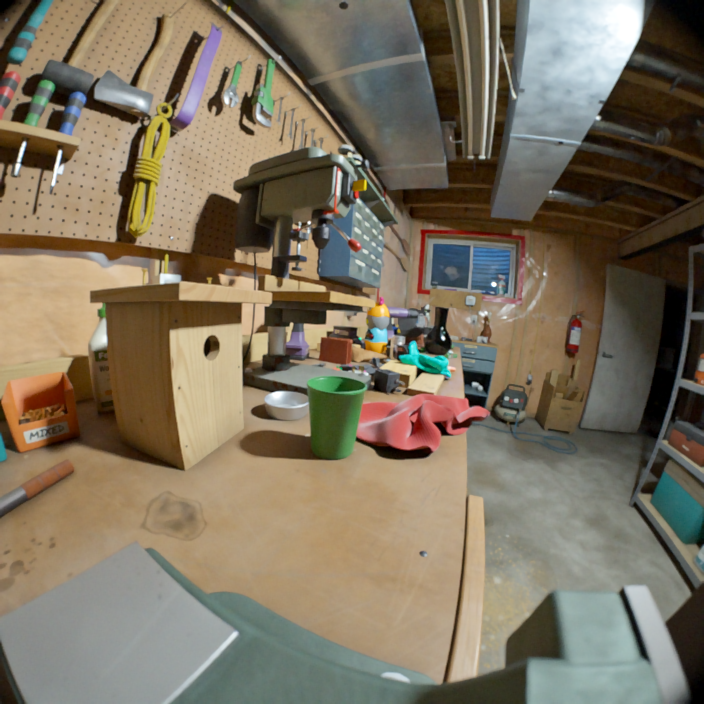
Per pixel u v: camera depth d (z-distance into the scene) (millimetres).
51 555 101
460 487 266
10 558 76
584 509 1160
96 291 220
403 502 244
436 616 120
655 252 1752
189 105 379
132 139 352
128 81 273
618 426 2220
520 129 871
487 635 580
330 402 295
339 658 86
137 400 256
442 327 1276
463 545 188
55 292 349
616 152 860
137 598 56
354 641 106
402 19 427
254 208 576
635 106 542
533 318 2672
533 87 576
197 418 276
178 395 244
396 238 2545
